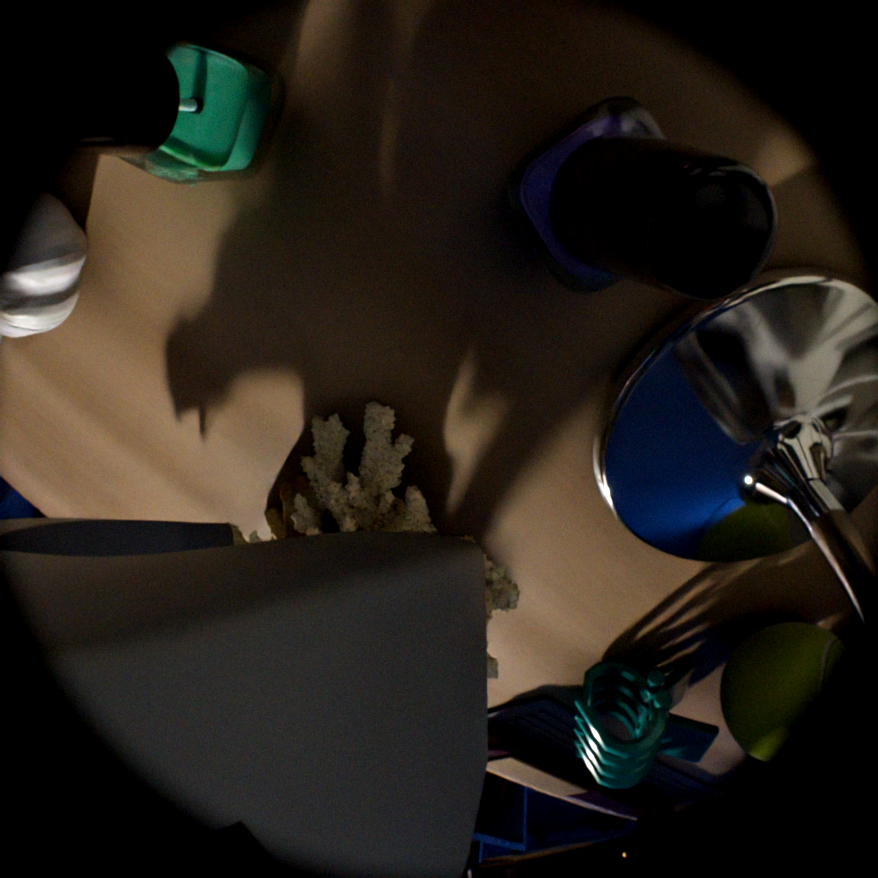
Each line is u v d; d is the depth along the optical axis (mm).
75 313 137
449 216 106
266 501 174
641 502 134
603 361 122
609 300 112
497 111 92
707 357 105
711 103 83
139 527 91
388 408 127
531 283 113
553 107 90
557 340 120
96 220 117
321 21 84
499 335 122
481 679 88
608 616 186
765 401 105
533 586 181
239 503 178
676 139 89
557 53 83
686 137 88
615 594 177
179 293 128
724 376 106
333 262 117
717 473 119
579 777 269
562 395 129
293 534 158
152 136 67
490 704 249
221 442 160
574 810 2792
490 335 122
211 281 124
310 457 146
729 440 112
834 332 95
